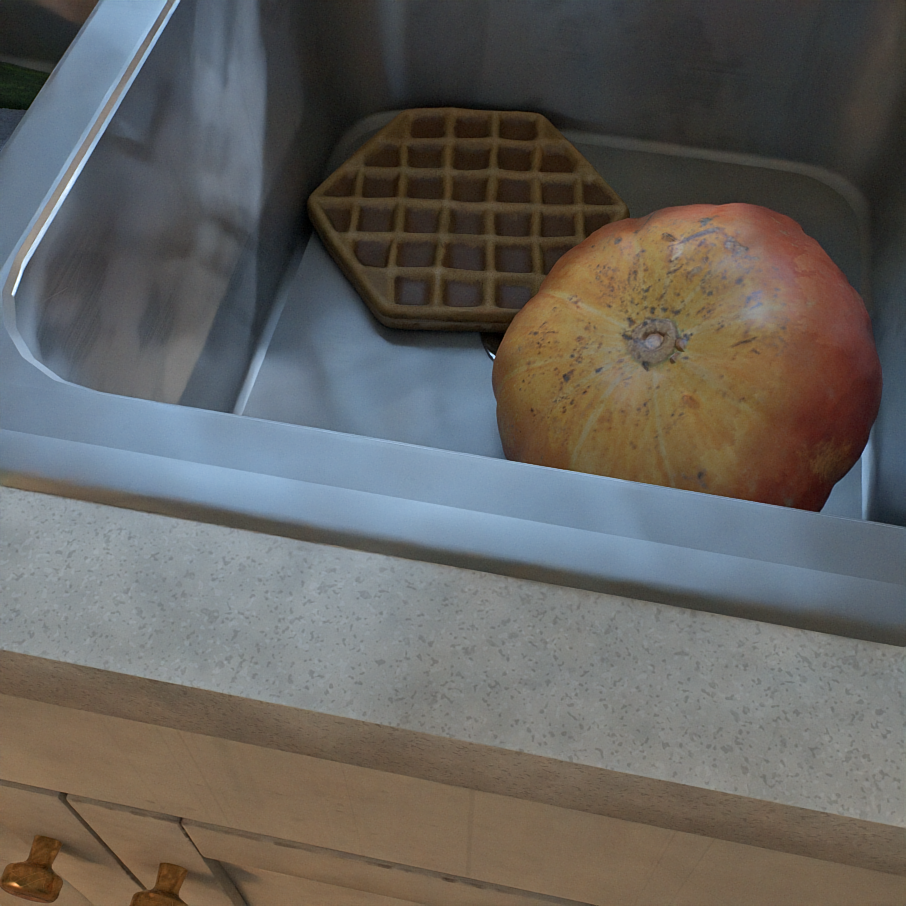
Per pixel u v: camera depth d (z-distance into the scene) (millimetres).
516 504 326
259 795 458
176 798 488
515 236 655
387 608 310
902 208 621
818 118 682
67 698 325
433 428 592
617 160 714
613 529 322
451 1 671
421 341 627
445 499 327
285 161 631
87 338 435
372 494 328
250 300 605
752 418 455
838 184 699
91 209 425
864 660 301
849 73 654
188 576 315
